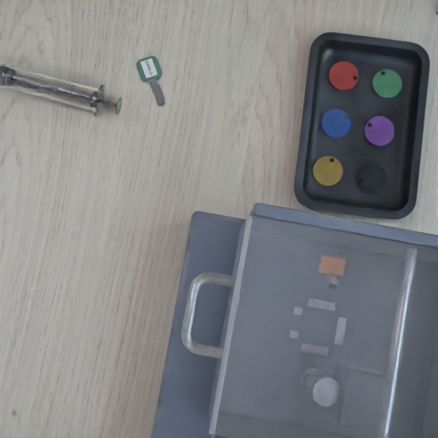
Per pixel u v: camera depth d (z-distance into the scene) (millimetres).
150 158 737
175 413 643
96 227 729
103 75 745
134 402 712
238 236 659
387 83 741
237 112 742
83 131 739
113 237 728
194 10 753
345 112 738
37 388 713
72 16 751
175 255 727
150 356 717
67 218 730
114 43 748
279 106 743
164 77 745
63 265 725
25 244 727
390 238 540
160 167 736
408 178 723
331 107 741
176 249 728
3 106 741
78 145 737
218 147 738
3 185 733
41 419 710
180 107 742
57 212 730
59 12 751
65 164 735
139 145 738
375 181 731
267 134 740
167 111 742
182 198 733
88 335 719
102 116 741
